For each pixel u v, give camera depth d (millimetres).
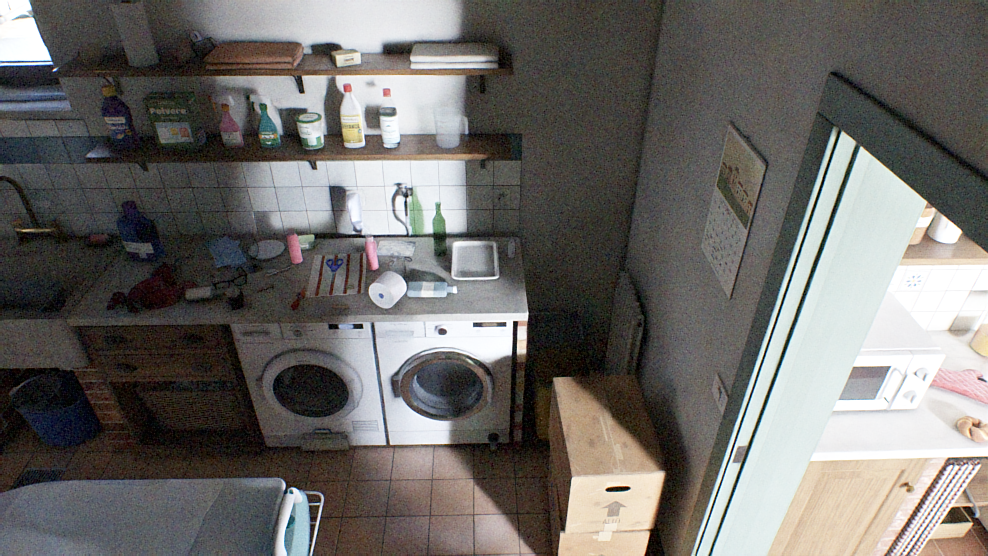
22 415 3099
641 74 2770
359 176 3005
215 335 2730
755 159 1752
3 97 2831
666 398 2631
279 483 2004
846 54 1320
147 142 2795
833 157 1378
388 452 3209
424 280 2866
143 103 2770
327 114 2829
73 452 3184
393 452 3212
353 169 2983
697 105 2222
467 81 2764
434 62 2503
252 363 2874
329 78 2736
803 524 2367
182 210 3077
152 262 2960
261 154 2702
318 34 2629
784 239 1569
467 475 3101
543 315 3492
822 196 1433
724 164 1972
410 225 3106
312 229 3163
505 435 3214
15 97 2833
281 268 2913
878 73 1215
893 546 2504
